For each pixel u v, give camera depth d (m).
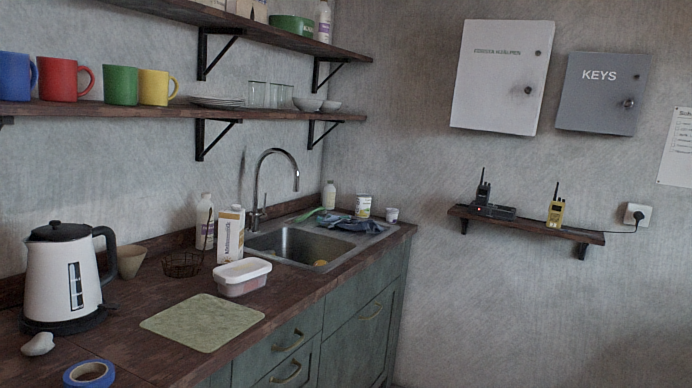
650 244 1.774
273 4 1.811
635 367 1.864
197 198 1.632
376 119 2.223
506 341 2.094
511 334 2.079
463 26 1.971
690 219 1.703
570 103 1.755
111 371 0.847
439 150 2.103
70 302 0.983
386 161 2.232
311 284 1.381
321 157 2.397
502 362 2.118
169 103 1.442
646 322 1.821
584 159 1.835
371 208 2.309
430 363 2.289
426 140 2.124
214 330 1.061
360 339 1.854
